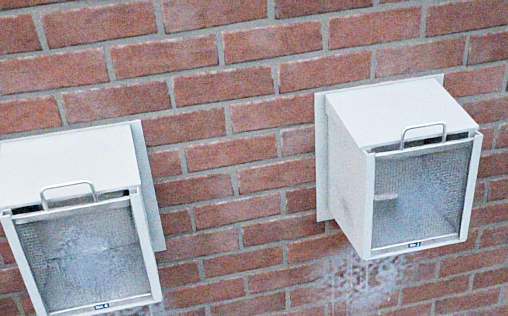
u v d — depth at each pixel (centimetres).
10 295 147.8
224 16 122.1
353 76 136.1
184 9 119.5
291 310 172.7
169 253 151.4
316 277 167.5
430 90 136.5
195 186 142.5
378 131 125.6
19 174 118.1
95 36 118.5
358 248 137.2
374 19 129.8
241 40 125.6
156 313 161.7
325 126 141.0
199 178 141.6
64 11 114.8
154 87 126.9
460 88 144.4
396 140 123.2
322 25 128.1
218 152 138.9
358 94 136.0
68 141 125.6
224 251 155.0
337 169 140.5
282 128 139.5
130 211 141.6
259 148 140.8
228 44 125.4
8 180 116.8
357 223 134.4
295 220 154.8
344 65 134.1
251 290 164.6
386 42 133.6
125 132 127.4
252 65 129.4
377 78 138.0
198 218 147.6
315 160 146.1
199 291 160.6
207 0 119.6
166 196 142.2
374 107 132.1
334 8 126.4
